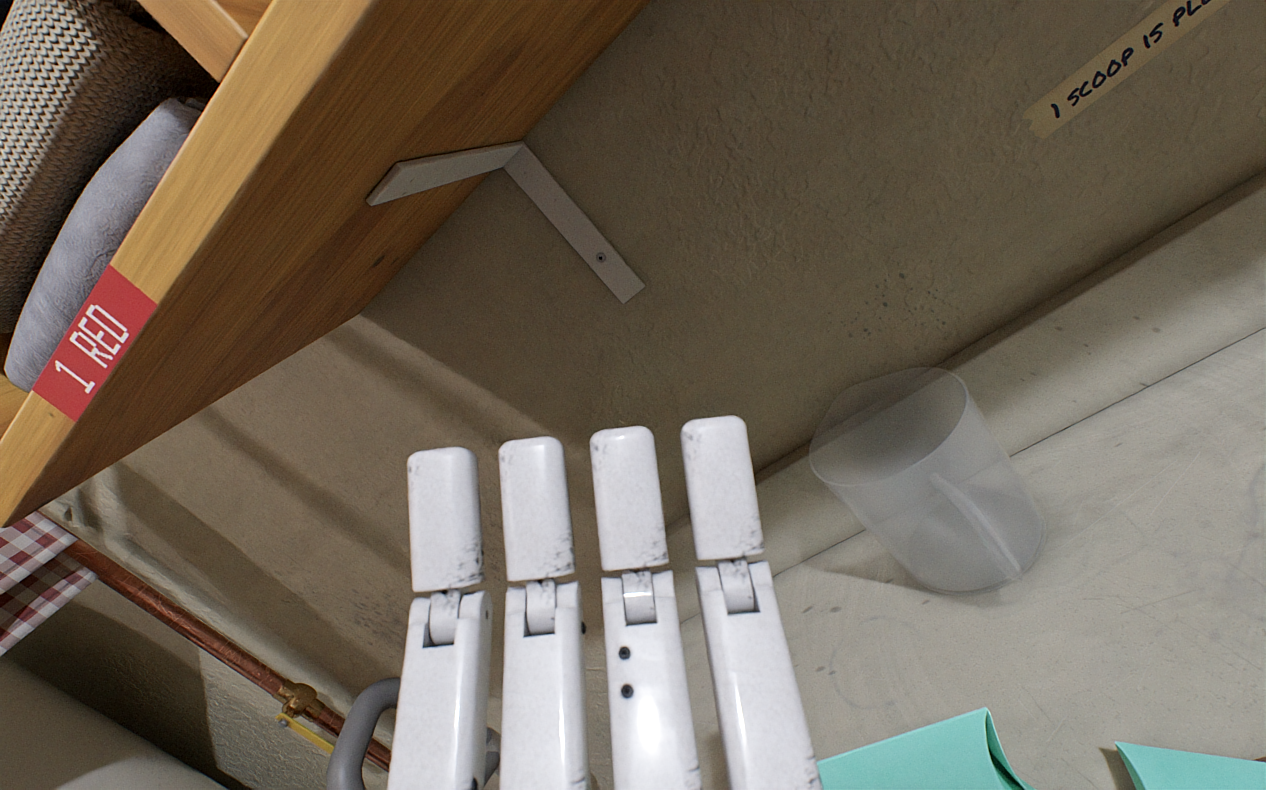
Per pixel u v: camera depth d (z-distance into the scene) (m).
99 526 0.661
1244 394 0.373
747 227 0.424
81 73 0.177
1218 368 0.399
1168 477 0.368
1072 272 0.412
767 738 0.097
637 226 0.432
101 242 0.205
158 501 0.630
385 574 0.643
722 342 0.468
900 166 0.393
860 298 0.438
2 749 0.570
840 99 0.379
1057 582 0.368
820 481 0.496
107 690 0.823
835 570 0.505
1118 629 0.326
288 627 0.707
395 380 0.521
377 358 0.513
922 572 0.442
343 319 0.454
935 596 0.420
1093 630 0.334
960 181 0.393
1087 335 0.412
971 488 0.468
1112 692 0.307
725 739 0.099
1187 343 0.407
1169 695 0.290
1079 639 0.336
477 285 0.469
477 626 0.113
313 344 0.514
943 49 0.360
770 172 0.404
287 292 0.272
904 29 0.358
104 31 0.173
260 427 0.565
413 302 0.483
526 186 0.423
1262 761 0.249
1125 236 0.397
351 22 0.136
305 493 0.599
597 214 0.432
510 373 0.504
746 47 0.372
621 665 0.105
